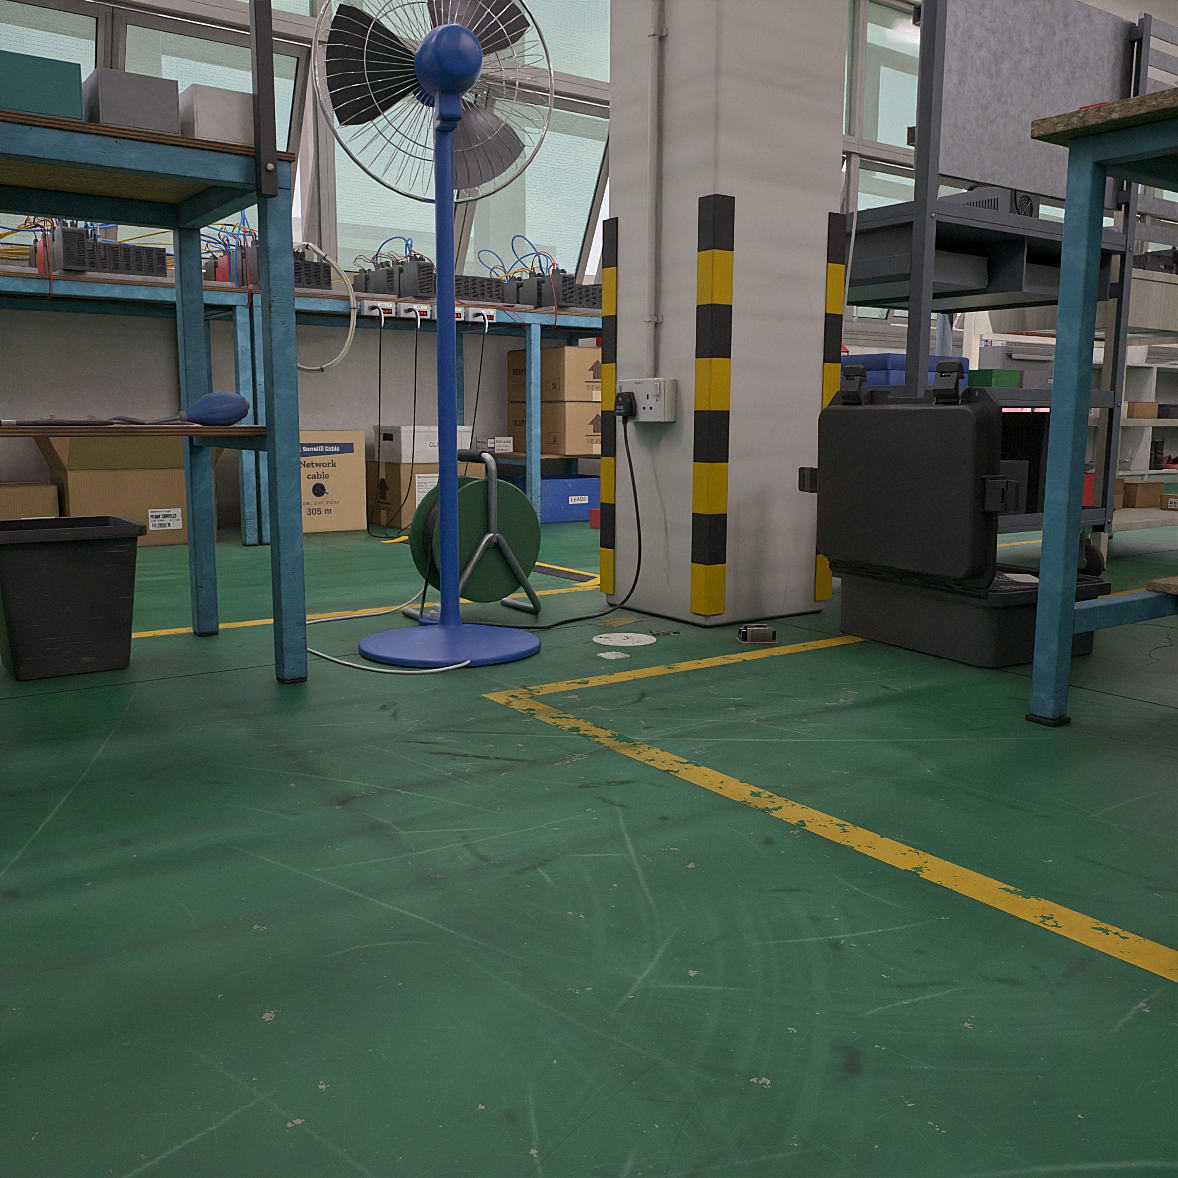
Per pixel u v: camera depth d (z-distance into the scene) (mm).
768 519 2261
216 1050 738
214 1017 779
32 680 1752
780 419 2244
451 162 1873
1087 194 1422
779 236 2178
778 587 2303
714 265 2086
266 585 2733
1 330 3605
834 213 2251
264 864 1043
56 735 1455
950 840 1113
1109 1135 656
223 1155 634
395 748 1407
